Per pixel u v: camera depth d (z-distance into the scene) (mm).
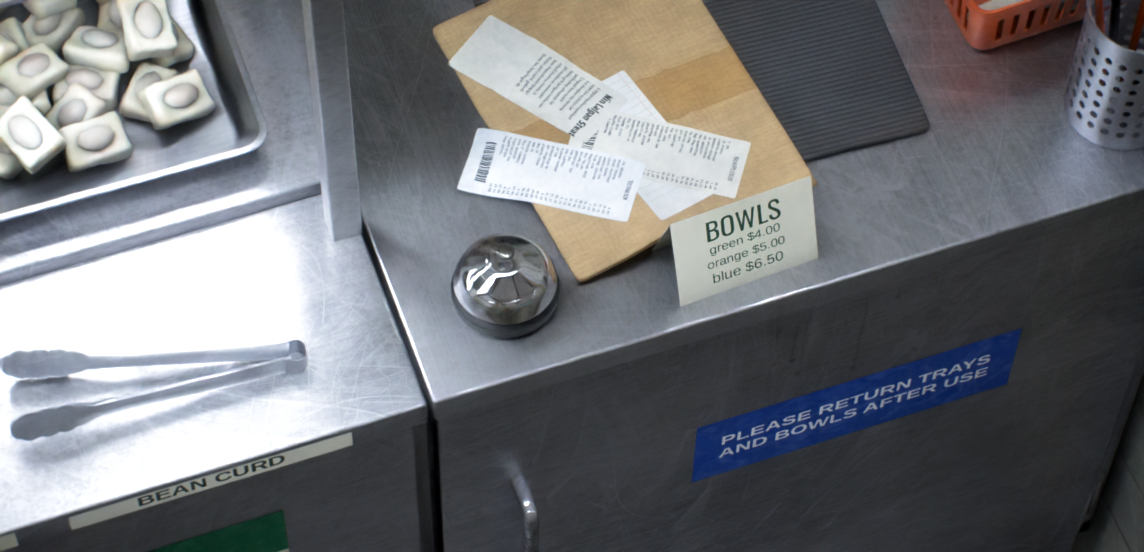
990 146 2476
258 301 2387
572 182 2439
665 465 2589
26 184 2420
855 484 2759
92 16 2509
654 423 2515
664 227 2410
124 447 2316
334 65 2216
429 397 2353
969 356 2617
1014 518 2957
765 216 2369
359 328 2375
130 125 2452
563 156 2452
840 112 2486
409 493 2466
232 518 2396
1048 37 2536
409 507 2487
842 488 2756
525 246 2365
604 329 2378
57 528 2299
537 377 2365
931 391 2649
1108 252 2544
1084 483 2945
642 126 2470
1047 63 2521
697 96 2487
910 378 2613
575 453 2510
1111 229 2511
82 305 2383
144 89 2428
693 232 2350
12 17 2470
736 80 2496
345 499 2436
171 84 2433
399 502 2473
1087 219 2467
